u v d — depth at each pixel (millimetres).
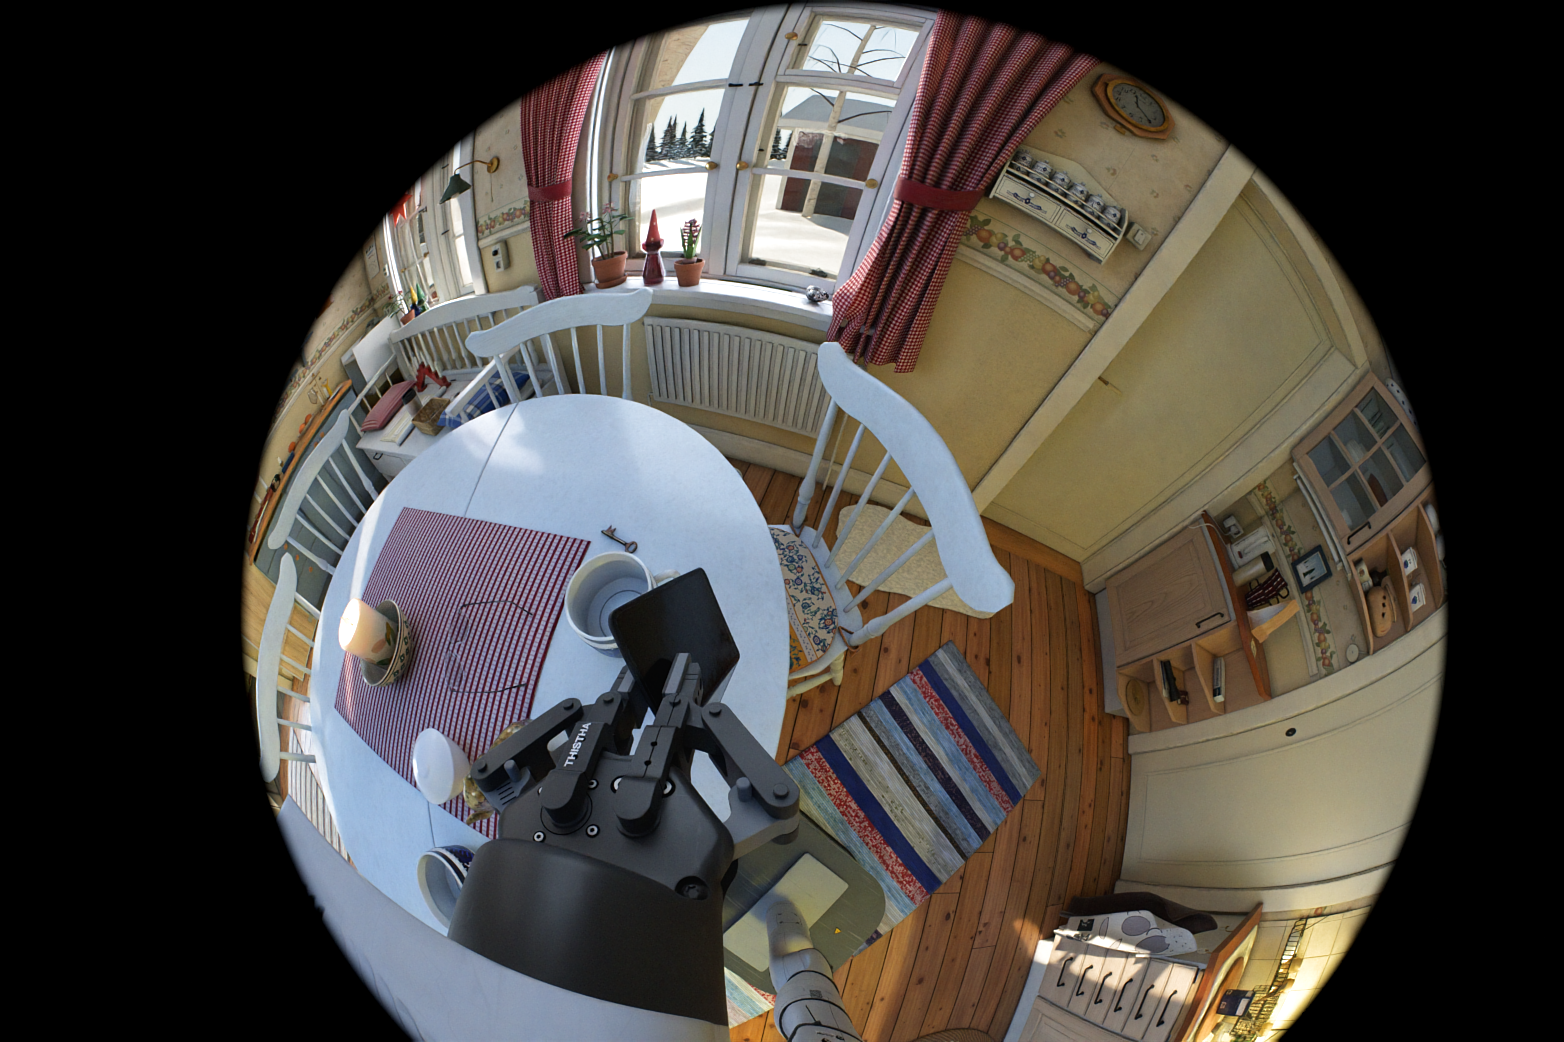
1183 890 799
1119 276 510
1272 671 778
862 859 1053
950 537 527
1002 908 1068
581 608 407
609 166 338
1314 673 539
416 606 341
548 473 511
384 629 243
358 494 657
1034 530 1789
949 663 1419
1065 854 1212
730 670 237
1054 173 303
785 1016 227
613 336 978
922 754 1249
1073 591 1809
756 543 564
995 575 453
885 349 900
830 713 1234
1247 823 663
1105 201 322
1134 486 1306
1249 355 492
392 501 362
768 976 609
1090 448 1235
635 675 144
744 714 462
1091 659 1659
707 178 485
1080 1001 607
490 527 439
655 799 87
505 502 466
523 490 485
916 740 1264
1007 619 1593
